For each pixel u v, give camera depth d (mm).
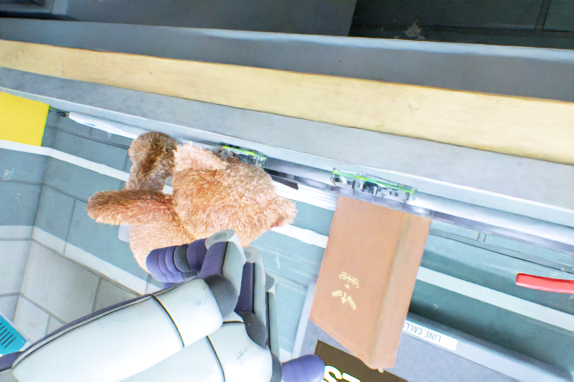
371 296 633
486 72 218
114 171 1334
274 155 408
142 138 613
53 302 1441
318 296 742
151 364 135
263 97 236
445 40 876
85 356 127
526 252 778
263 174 473
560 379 658
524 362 684
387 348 628
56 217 1469
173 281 204
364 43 252
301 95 224
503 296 787
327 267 735
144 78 284
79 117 681
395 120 198
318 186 473
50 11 407
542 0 796
